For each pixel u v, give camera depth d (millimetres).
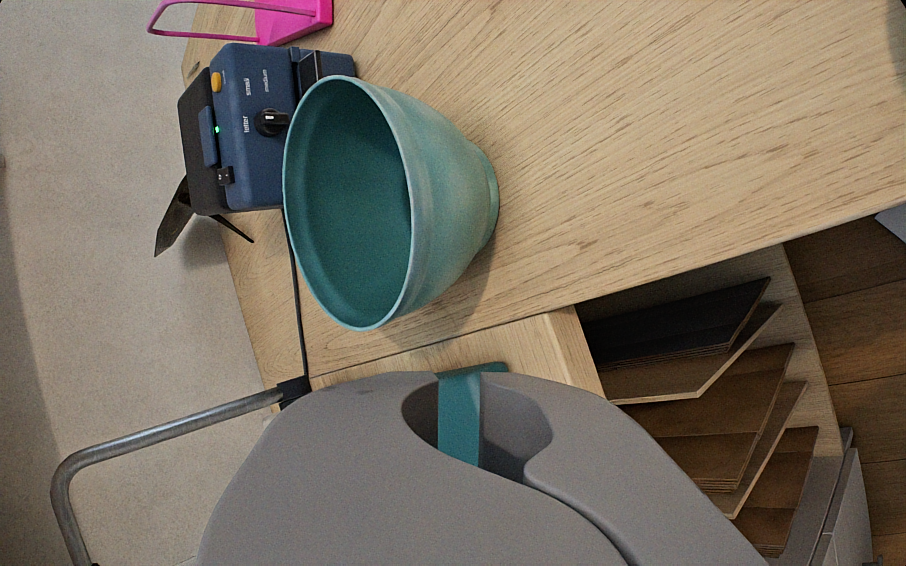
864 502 771
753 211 209
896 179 162
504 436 108
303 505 55
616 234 265
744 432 632
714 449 629
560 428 78
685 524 51
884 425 826
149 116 839
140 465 692
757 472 580
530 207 308
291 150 329
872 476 852
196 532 714
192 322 801
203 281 831
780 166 196
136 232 779
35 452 605
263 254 706
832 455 802
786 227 199
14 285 642
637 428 78
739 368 837
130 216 778
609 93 251
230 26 649
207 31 733
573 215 284
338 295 340
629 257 262
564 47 265
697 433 692
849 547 654
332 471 63
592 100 259
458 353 395
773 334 857
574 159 276
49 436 624
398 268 369
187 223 838
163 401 739
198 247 840
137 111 826
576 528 51
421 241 240
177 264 810
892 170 163
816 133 182
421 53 356
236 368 827
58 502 374
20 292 645
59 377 653
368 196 377
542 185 297
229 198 391
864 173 171
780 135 193
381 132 345
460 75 331
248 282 789
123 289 744
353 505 55
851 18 160
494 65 306
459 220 261
